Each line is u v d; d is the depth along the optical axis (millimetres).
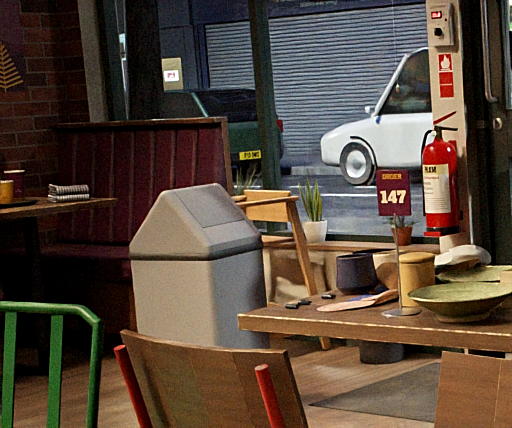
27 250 5691
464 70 5430
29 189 6789
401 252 2802
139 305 4798
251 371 1929
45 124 6842
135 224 6534
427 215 5454
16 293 6526
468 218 5534
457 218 5453
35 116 6789
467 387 1793
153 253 4722
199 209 4731
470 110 5482
